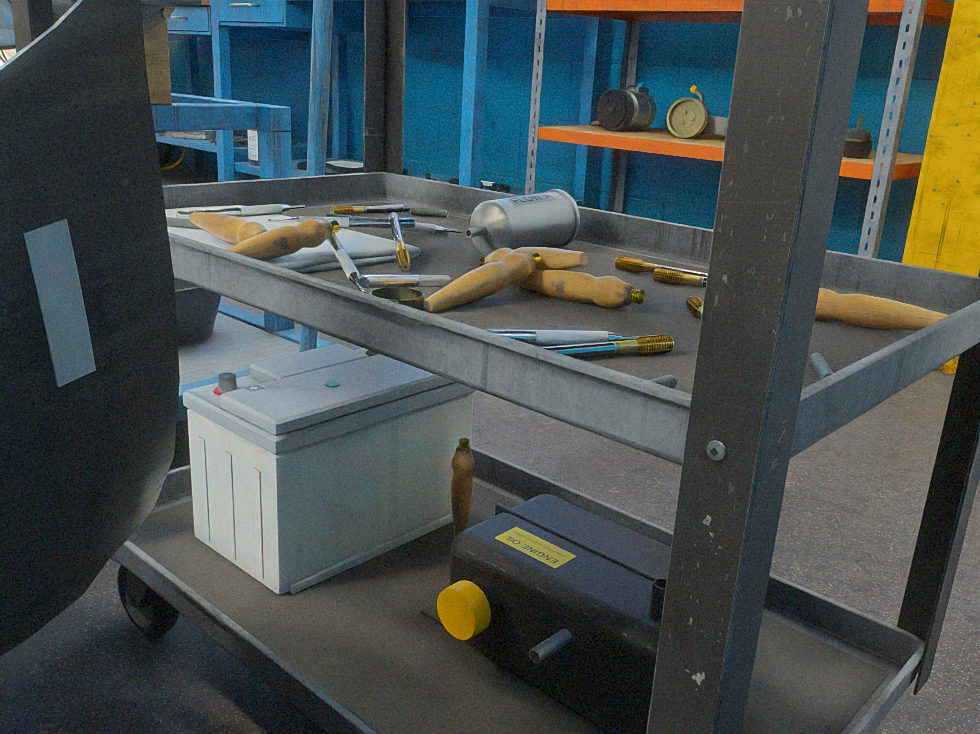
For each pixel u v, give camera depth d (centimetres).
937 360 60.6
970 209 206.0
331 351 104.5
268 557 89.6
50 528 60.1
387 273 78.9
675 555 44.4
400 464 98.0
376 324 57.6
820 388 44.9
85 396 56.4
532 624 76.2
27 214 48.1
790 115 36.1
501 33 346.6
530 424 172.4
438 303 67.2
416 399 96.8
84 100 48.1
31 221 48.4
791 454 45.2
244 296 67.5
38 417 54.2
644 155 314.9
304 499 89.0
